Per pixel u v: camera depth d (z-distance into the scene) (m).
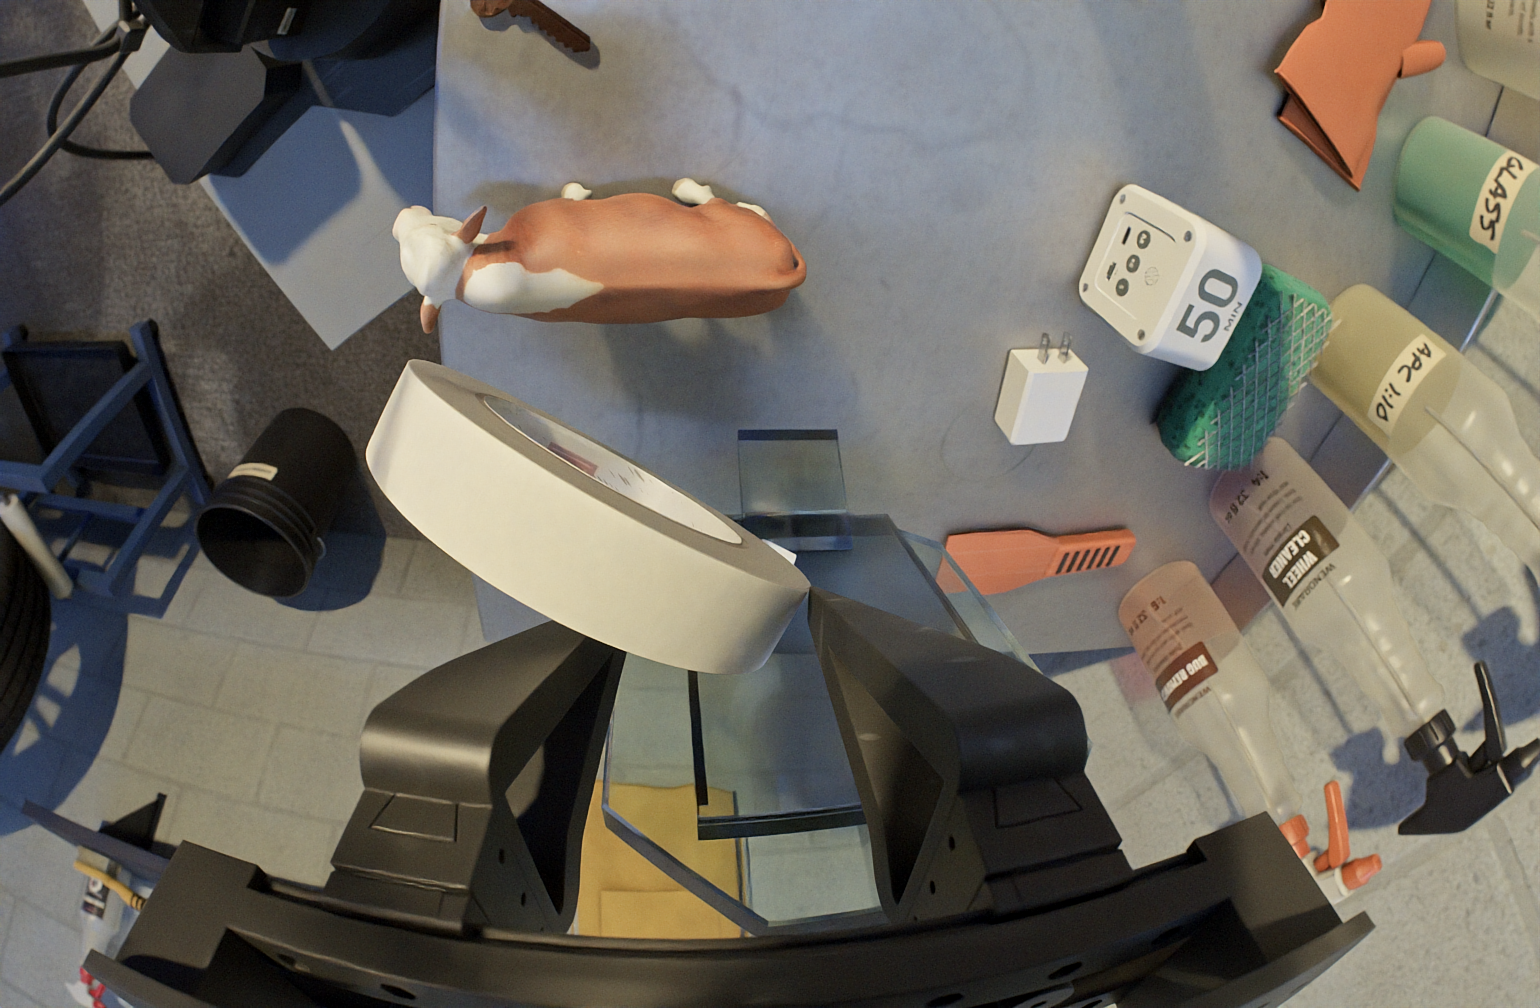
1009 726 0.069
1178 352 0.212
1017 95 0.198
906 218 0.233
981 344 0.278
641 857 1.027
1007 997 0.050
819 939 0.054
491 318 0.244
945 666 0.087
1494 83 0.140
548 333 0.252
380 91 0.294
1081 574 0.421
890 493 0.340
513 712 0.073
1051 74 0.191
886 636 0.103
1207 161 0.213
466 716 0.070
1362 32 0.143
